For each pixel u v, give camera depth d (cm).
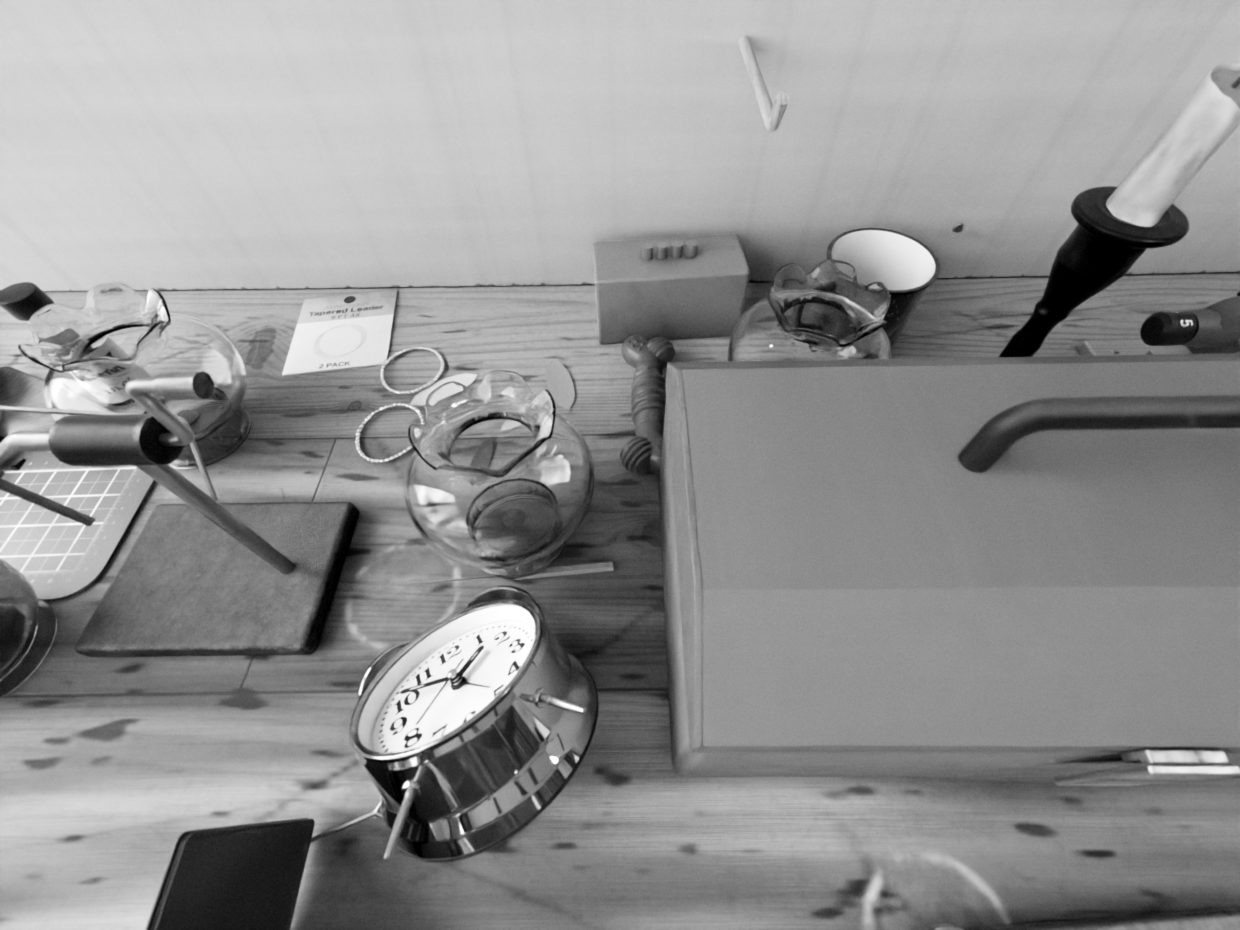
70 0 37.6
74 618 37.3
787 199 49.2
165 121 43.8
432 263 54.6
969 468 22.0
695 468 22.3
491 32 39.0
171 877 20.9
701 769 27.3
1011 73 41.2
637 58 40.3
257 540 33.6
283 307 55.8
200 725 33.2
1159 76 41.5
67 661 35.6
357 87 41.8
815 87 41.9
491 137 44.8
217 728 33.1
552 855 29.2
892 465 22.3
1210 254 54.2
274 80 41.4
